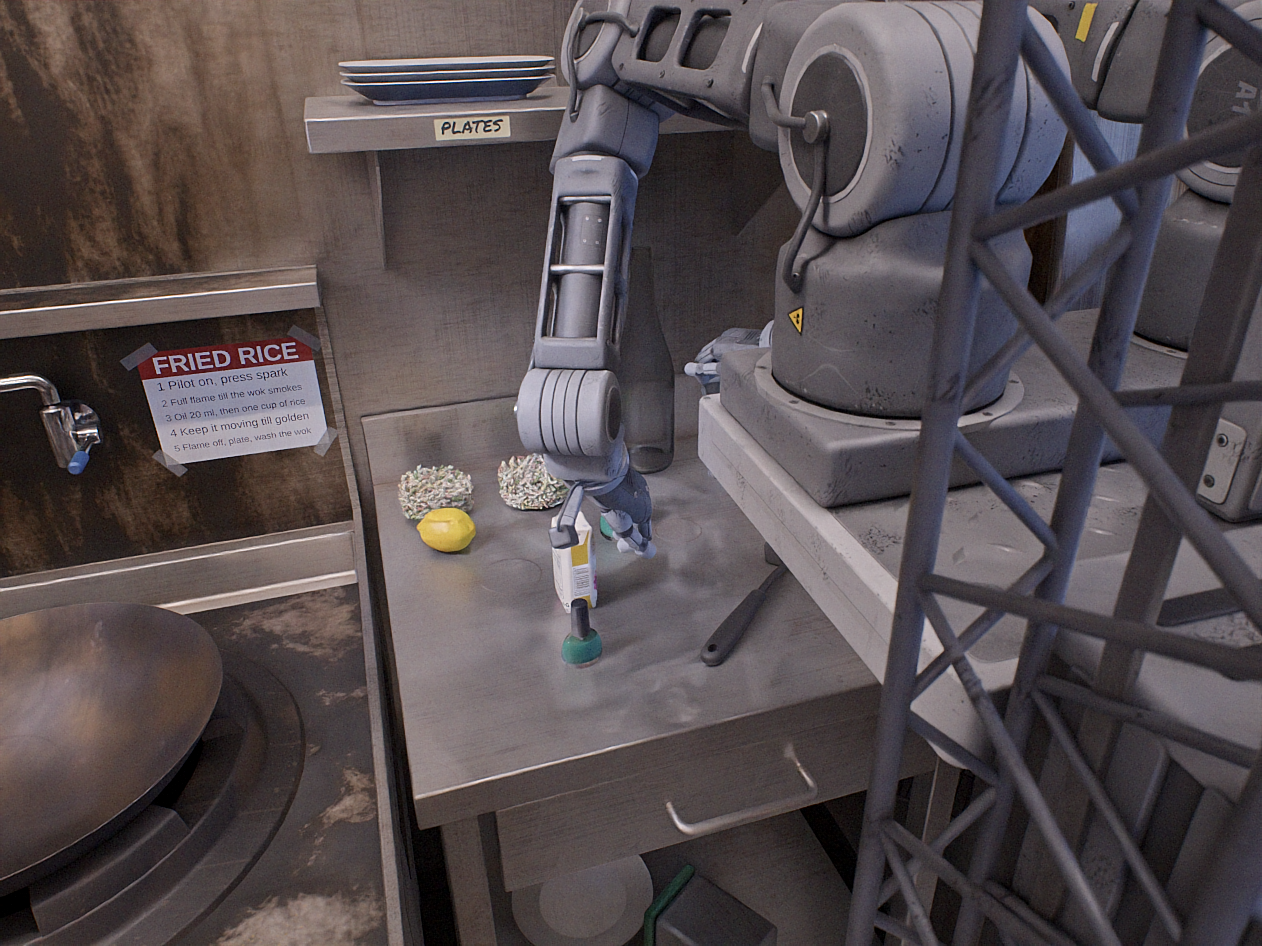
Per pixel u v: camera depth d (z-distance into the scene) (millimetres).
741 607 933
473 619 953
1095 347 249
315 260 1096
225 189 1032
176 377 1088
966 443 248
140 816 717
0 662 883
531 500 1151
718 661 874
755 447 557
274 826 768
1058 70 205
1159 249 580
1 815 800
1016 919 243
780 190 1247
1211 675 271
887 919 344
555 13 1057
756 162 1135
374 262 1119
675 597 983
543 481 1145
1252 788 159
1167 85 215
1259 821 159
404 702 839
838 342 484
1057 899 309
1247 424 445
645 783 819
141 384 1079
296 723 878
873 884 325
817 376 501
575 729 803
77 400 1062
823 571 467
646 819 842
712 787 851
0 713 866
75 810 803
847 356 484
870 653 430
